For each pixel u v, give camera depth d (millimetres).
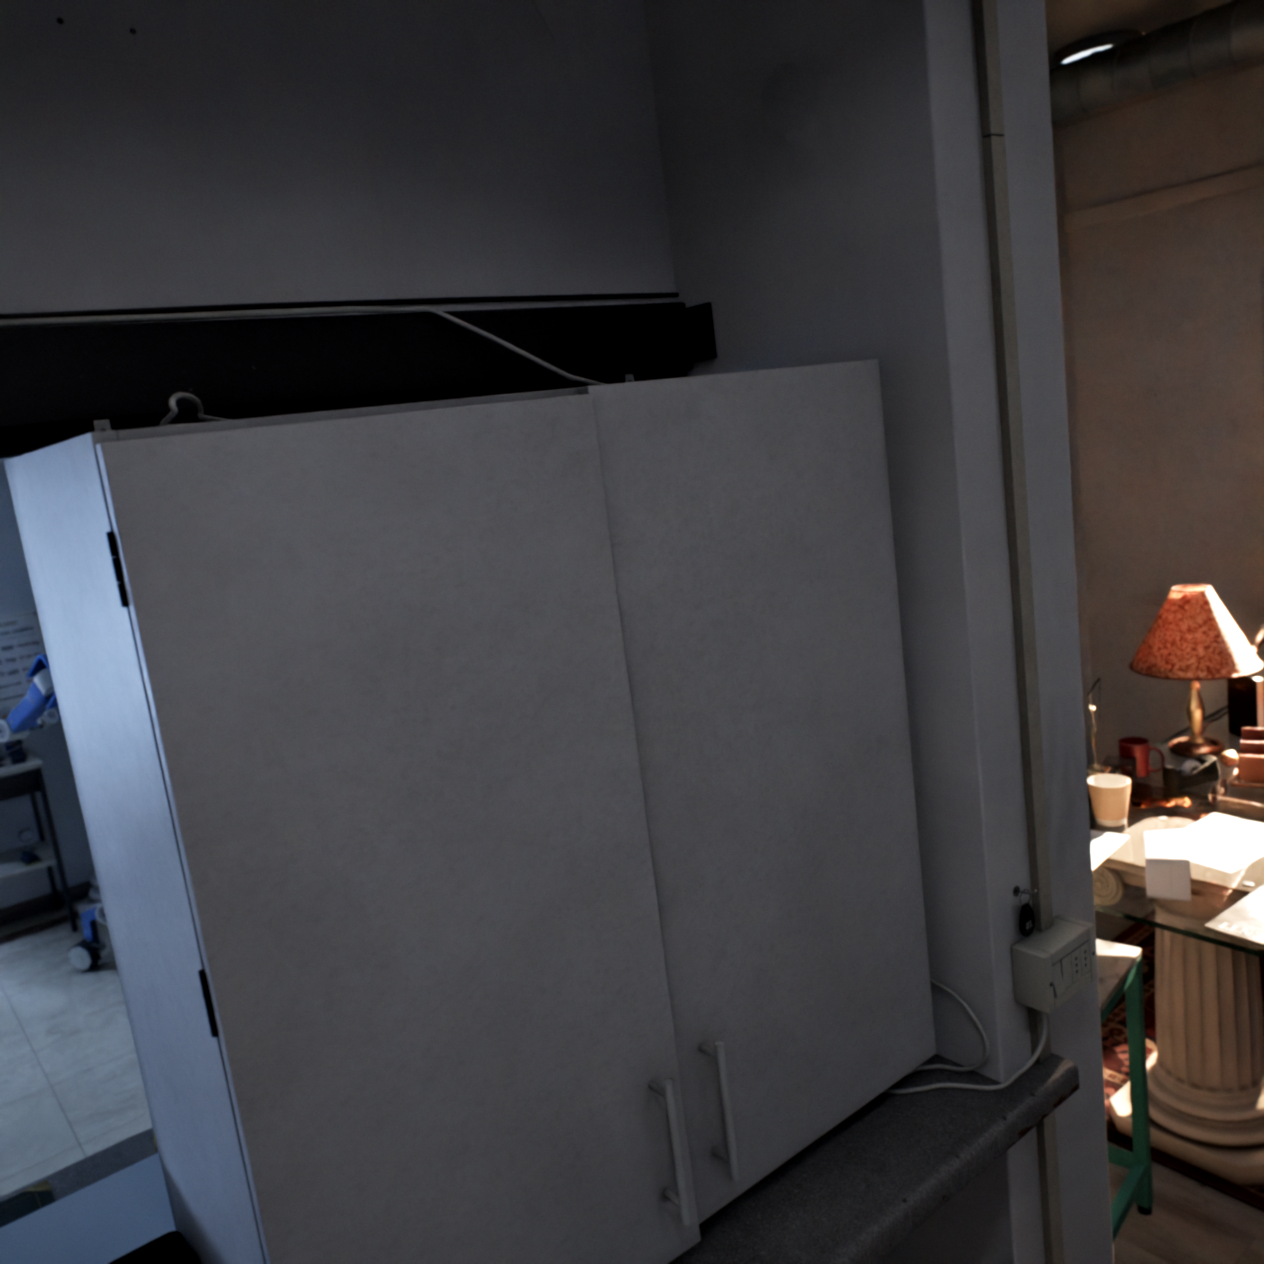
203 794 851
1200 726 3222
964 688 1361
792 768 1265
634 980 1122
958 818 1410
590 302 1527
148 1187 1251
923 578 1376
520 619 1012
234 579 854
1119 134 4367
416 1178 986
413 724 954
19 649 5051
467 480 970
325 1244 937
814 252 1405
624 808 1099
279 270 1256
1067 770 1496
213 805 856
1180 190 4205
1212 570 4433
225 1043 874
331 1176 936
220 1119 945
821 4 1319
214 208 1208
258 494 861
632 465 1093
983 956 1425
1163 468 4503
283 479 872
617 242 1550
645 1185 1149
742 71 1436
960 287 1284
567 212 1495
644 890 1122
